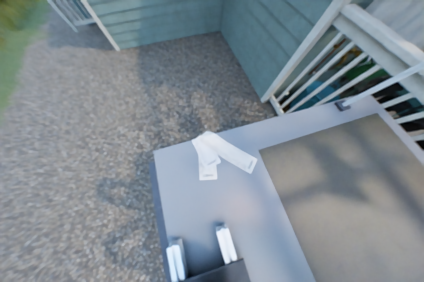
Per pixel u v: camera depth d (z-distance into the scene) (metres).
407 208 0.340
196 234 0.327
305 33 0.781
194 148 0.416
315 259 0.302
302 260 0.303
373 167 0.386
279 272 0.295
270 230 0.329
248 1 1.200
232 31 1.689
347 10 0.571
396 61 0.487
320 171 0.384
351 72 1.064
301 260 0.303
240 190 0.367
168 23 1.751
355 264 0.296
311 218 0.336
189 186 0.373
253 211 0.347
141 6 1.491
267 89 1.333
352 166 0.388
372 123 0.447
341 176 0.377
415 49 0.444
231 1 1.482
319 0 0.655
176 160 0.402
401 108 0.556
